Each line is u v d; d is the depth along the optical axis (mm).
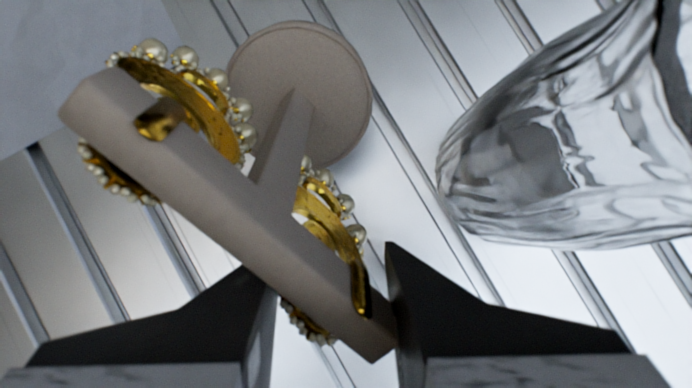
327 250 116
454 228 276
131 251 278
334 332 111
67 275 279
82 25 289
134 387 73
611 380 74
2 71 290
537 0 272
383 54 276
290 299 106
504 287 263
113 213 280
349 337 111
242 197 101
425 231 268
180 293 275
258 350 94
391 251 130
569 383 74
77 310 278
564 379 74
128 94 93
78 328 277
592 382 74
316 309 108
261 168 122
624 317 258
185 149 96
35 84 288
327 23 292
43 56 289
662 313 257
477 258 266
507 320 91
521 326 89
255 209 102
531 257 263
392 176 271
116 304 287
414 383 90
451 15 275
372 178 272
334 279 109
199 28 284
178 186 94
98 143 90
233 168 107
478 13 274
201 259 275
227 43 282
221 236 99
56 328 278
